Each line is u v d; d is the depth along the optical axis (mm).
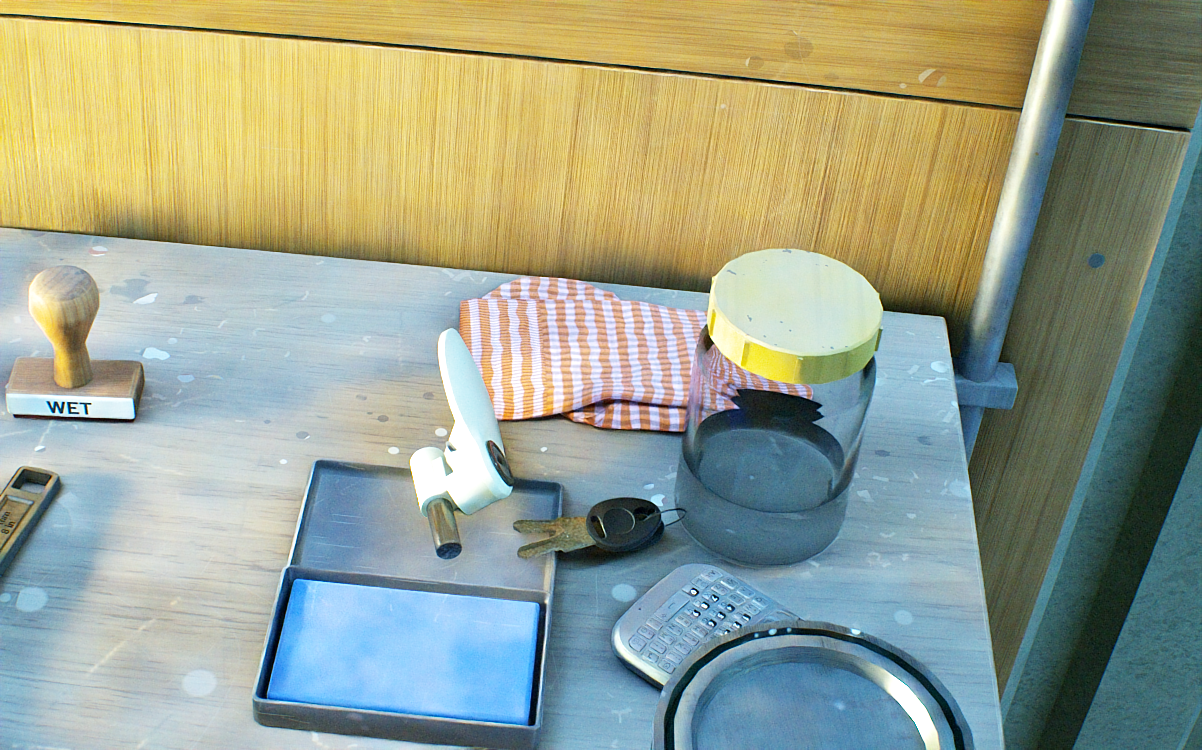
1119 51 829
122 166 895
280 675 690
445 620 720
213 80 861
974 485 1007
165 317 870
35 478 771
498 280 914
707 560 778
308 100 867
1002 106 856
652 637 724
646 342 874
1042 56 812
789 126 865
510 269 926
